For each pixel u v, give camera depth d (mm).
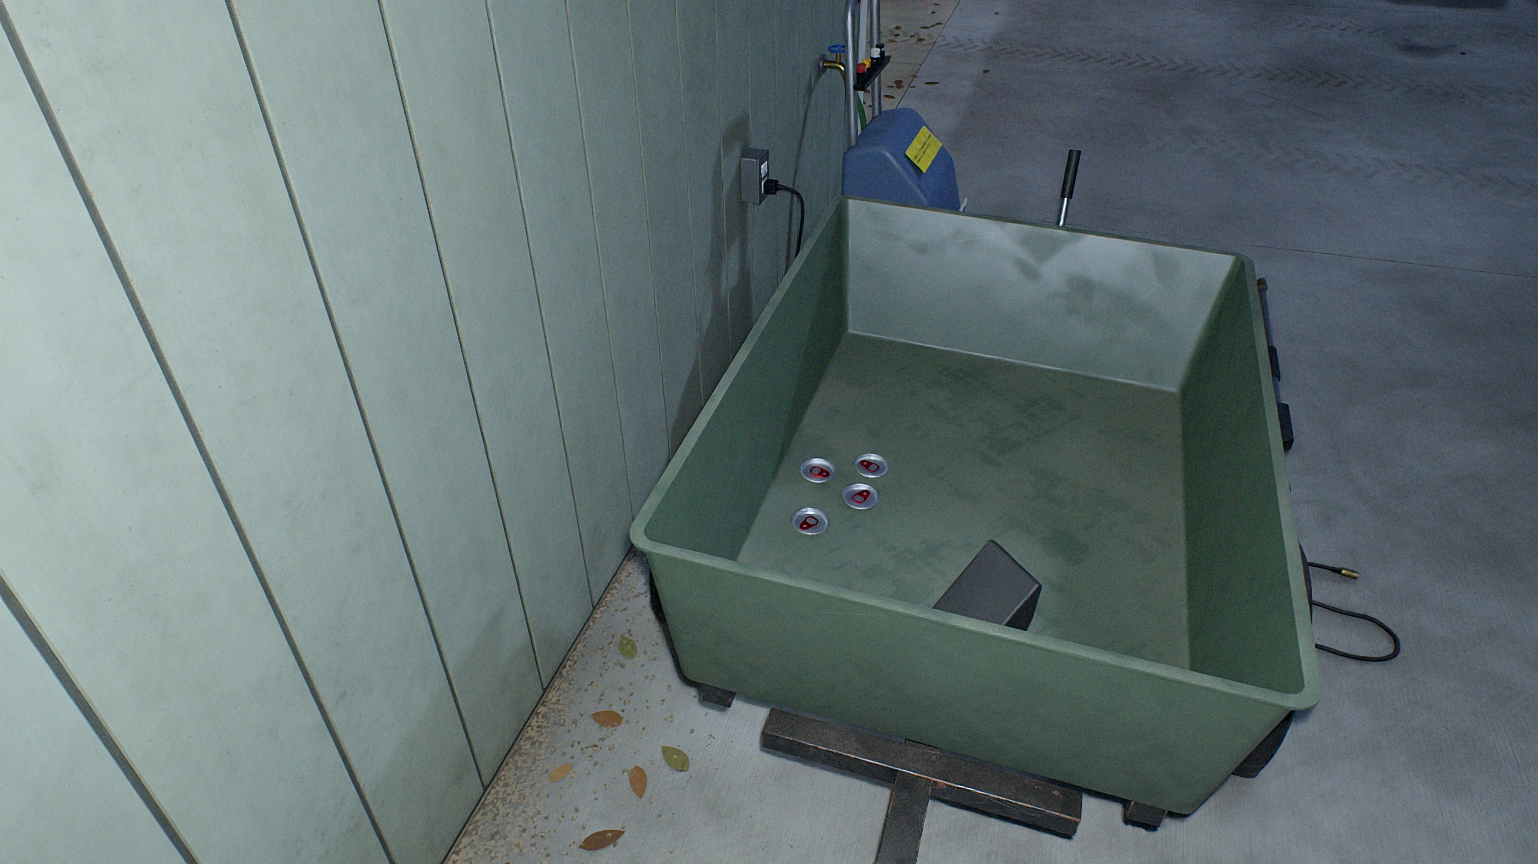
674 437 2181
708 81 2011
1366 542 2037
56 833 846
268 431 1004
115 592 862
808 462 1629
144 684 909
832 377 1831
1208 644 1267
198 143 865
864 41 3296
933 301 1869
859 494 1569
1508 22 4925
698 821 1567
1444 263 2972
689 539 1262
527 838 1549
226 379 940
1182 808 1136
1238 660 1150
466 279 1298
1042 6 5309
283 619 1078
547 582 1689
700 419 1283
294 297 1007
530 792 1613
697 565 1105
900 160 2429
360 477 1157
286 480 1041
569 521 1732
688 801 1595
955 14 5215
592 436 1763
